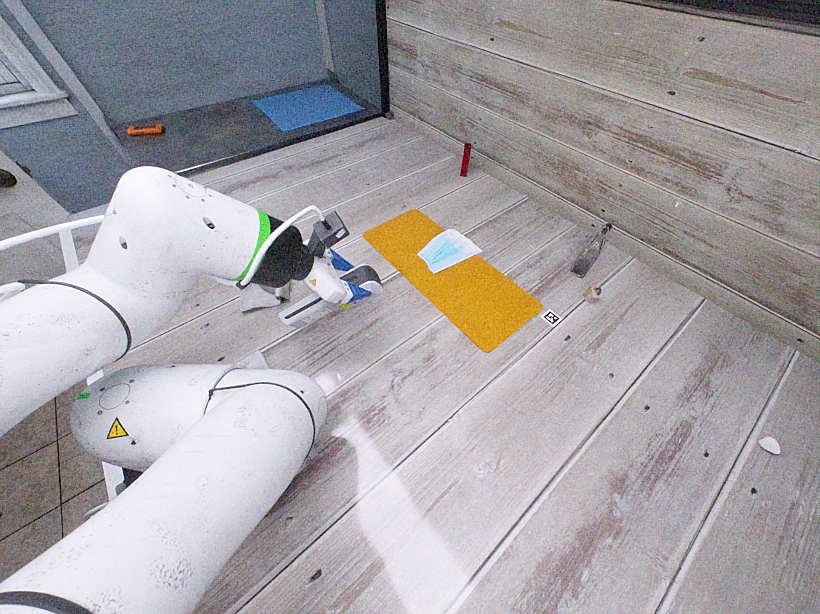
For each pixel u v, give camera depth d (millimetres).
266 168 1202
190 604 194
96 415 370
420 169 1213
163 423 369
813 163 585
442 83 1155
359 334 751
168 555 188
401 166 1225
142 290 351
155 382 395
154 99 1504
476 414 638
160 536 192
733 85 612
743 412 648
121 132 1386
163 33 1387
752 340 755
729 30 584
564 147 922
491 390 669
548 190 1033
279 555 499
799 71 548
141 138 1356
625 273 885
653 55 678
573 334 759
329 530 519
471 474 571
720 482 570
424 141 1353
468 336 748
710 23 597
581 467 581
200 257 351
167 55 1437
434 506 541
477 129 1134
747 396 669
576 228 1005
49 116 1337
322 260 510
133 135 1368
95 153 1502
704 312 805
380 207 1061
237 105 1582
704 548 512
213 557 215
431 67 1159
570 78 822
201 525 214
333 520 527
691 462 589
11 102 1241
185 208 325
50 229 330
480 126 1118
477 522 528
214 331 751
